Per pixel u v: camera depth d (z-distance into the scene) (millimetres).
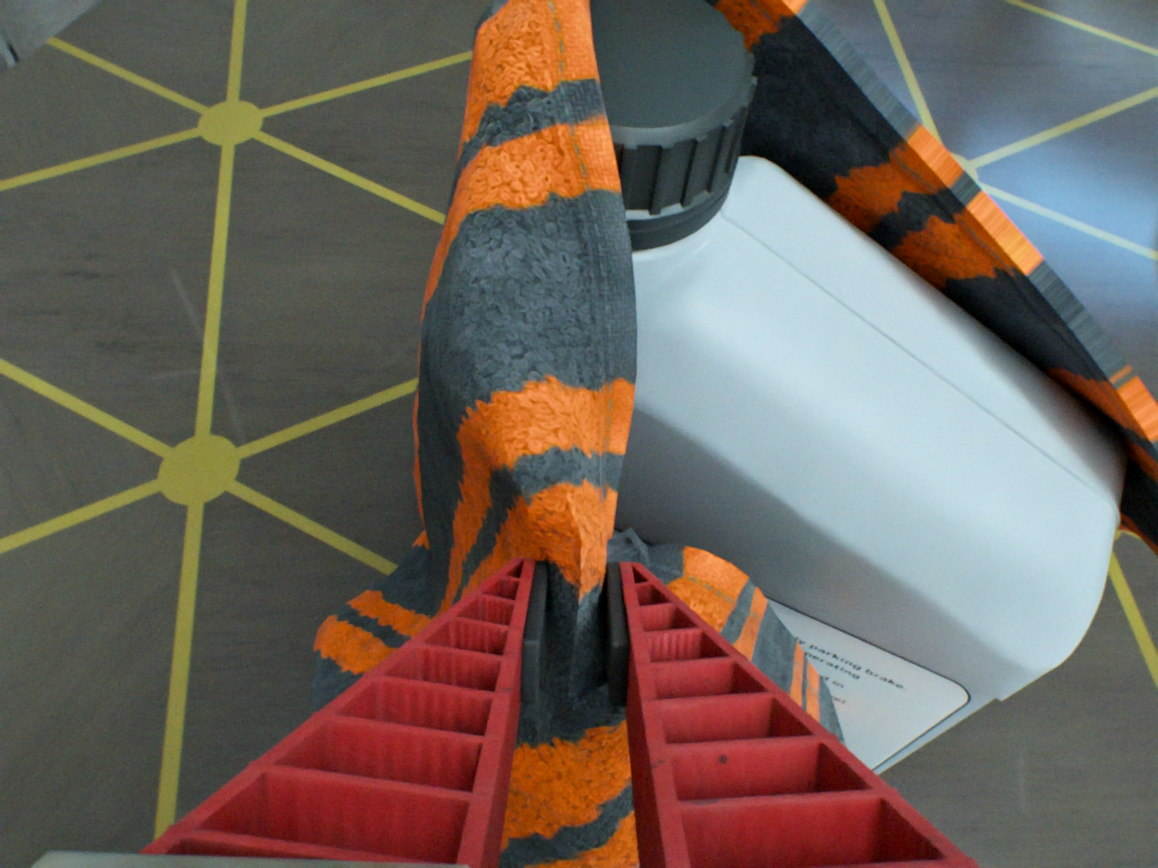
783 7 156
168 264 452
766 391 167
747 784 84
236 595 374
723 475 179
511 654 103
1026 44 590
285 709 354
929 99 557
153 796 336
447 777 83
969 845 351
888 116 160
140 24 532
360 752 85
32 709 347
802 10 156
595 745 141
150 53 521
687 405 170
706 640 112
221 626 368
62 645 359
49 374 417
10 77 503
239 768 343
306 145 497
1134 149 550
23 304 433
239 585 376
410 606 346
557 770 146
